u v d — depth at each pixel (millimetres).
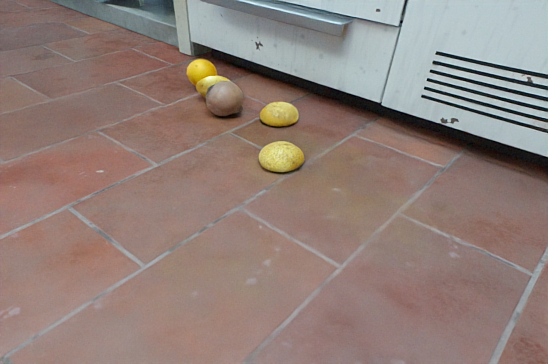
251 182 635
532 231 564
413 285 480
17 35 1159
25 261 492
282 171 650
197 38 1015
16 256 499
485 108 650
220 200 596
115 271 483
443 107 691
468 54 627
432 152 725
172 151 702
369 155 712
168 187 618
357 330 429
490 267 507
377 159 702
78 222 550
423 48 665
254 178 644
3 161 662
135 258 501
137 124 776
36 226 542
